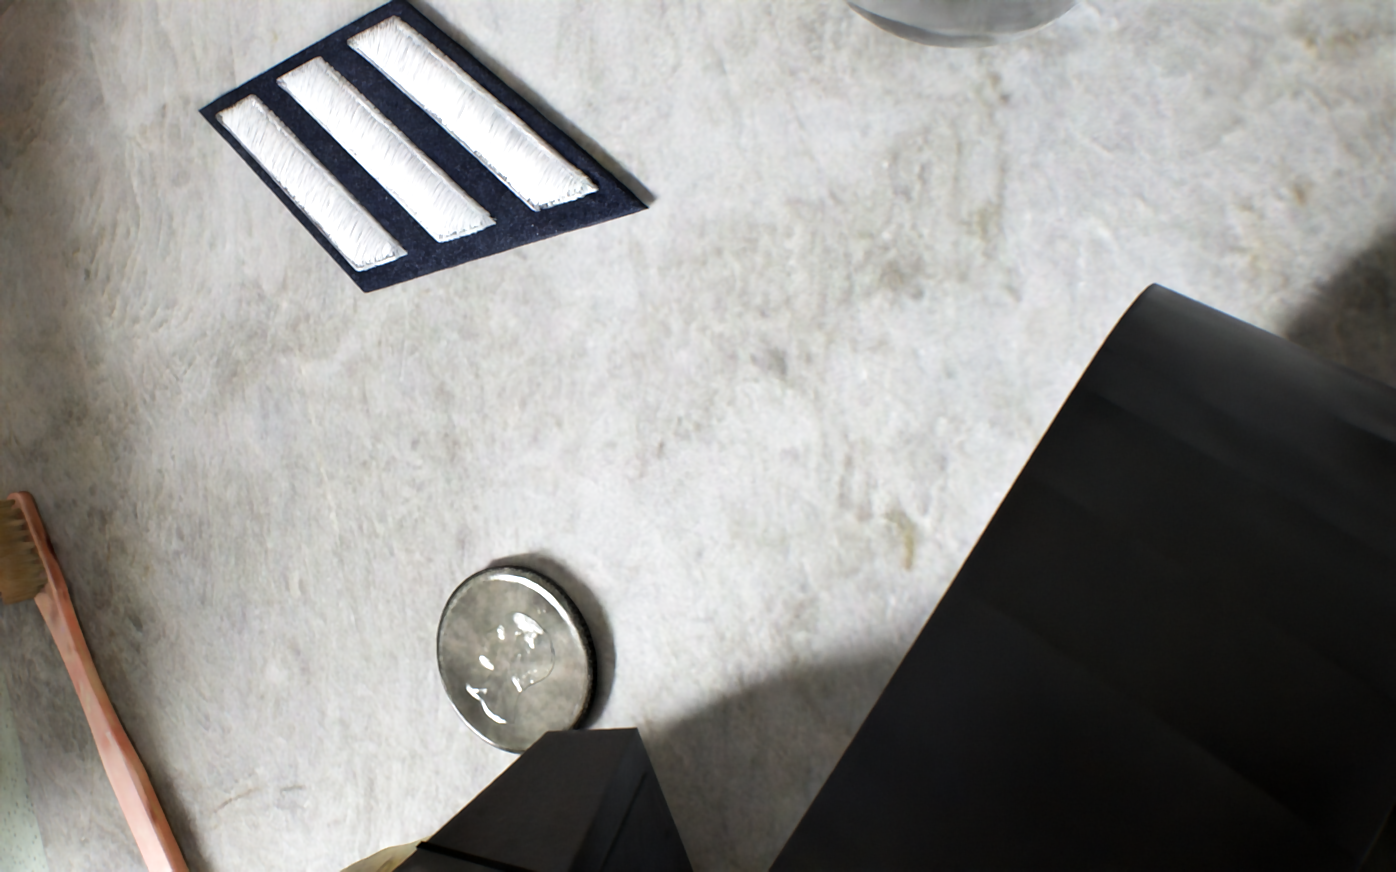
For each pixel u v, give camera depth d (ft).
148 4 0.739
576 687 0.532
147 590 0.787
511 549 0.562
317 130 0.627
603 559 0.525
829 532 0.446
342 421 0.637
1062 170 0.368
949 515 0.411
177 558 0.758
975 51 0.385
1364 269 0.302
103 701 0.826
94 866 0.881
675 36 0.473
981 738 0.168
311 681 0.674
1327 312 0.311
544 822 0.259
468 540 0.580
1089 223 0.364
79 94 0.806
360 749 0.649
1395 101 0.289
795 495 0.456
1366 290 0.302
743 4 0.449
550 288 0.532
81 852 0.894
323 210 0.625
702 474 0.485
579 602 0.536
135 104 0.756
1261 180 0.321
